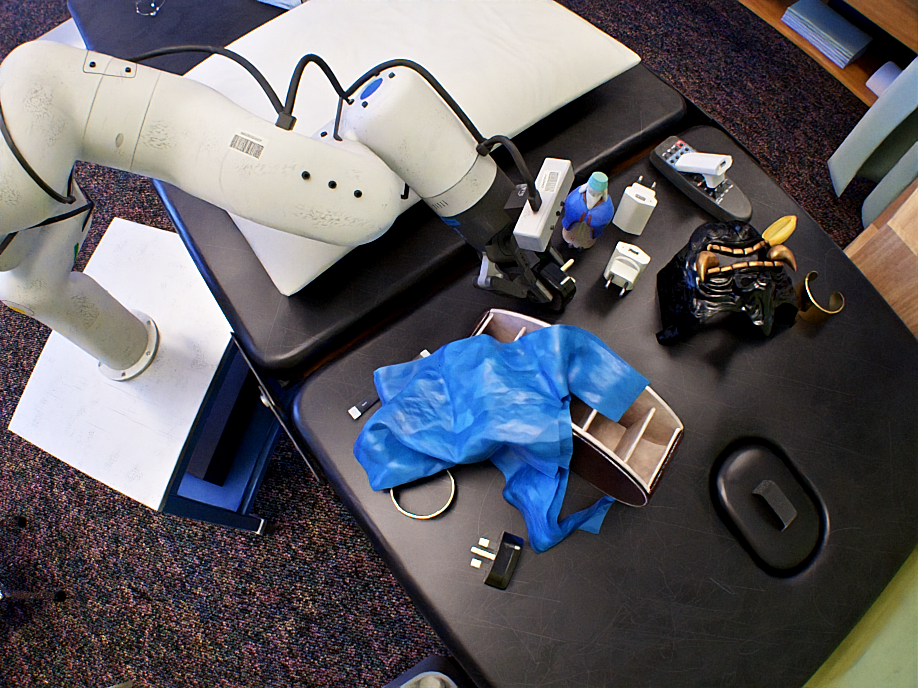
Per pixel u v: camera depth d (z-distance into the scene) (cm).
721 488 58.8
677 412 61.8
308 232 41.8
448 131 46.7
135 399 83.6
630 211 66.8
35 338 149.8
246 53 67.7
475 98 64.5
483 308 66.9
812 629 52.0
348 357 65.2
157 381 84.6
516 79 66.1
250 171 37.7
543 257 63.6
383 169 42.1
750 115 177.5
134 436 81.3
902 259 67.5
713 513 57.6
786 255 59.2
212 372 85.1
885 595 57.3
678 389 62.8
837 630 51.8
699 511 57.7
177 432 81.6
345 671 117.9
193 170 38.5
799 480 59.5
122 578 124.9
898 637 49.0
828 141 174.3
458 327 66.1
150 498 77.8
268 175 38.0
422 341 65.6
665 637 52.9
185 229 72.4
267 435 117.0
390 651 119.7
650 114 78.5
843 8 148.1
